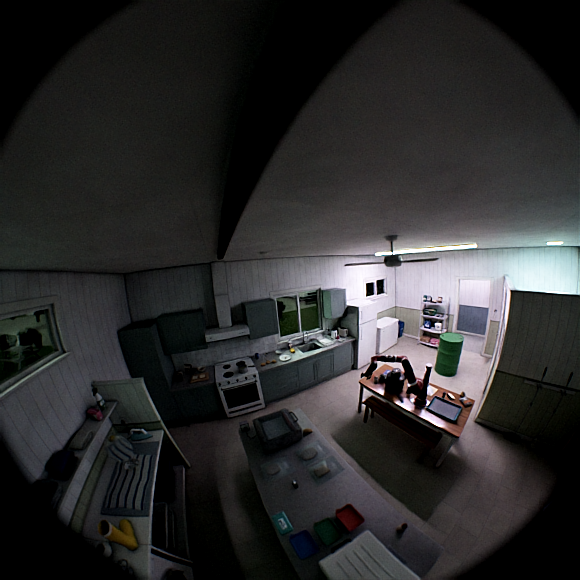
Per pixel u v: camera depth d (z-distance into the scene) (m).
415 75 0.103
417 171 0.381
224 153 0.299
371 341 3.989
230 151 0.288
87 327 1.098
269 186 0.499
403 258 5.085
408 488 0.963
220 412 2.478
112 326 1.625
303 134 0.272
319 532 0.435
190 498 0.945
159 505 0.612
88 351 1.030
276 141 0.227
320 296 4.041
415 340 4.771
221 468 1.499
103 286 1.520
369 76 0.127
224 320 2.859
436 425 1.229
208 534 0.562
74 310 0.924
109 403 0.980
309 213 0.824
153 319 2.427
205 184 0.414
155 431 1.231
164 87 0.103
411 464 1.267
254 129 0.191
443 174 0.364
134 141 0.171
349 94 0.167
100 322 1.364
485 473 0.617
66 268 0.753
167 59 0.065
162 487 0.893
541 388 0.613
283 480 0.913
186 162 0.293
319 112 0.212
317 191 0.567
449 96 0.115
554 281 1.205
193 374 2.586
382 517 0.475
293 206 0.708
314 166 0.400
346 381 3.488
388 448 1.637
